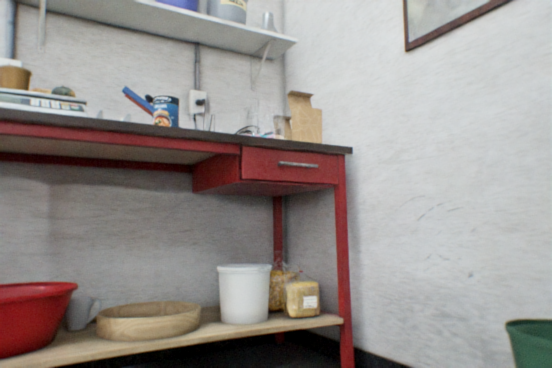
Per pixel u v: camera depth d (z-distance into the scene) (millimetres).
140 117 1940
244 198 2139
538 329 1029
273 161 1575
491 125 1280
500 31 1277
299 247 2124
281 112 2308
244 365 1763
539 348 852
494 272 1251
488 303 1263
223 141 1467
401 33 1610
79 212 1775
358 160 1775
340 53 1922
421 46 1524
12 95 1363
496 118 1269
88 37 1877
